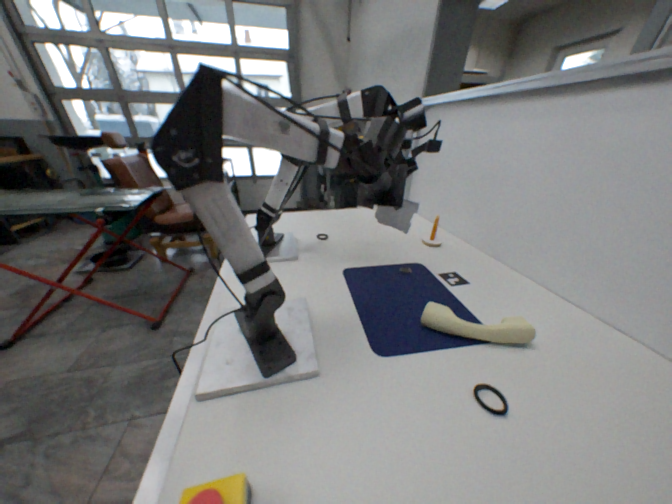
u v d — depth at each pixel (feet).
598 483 1.001
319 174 12.622
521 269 2.451
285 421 1.187
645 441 1.140
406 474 1.012
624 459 1.076
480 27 10.861
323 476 1.002
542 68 10.405
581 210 1.922
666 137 1.483
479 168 2.839
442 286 2.215
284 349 1.470
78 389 4.019
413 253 2.833
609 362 1.525
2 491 2.911
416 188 4.170
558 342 1.661
